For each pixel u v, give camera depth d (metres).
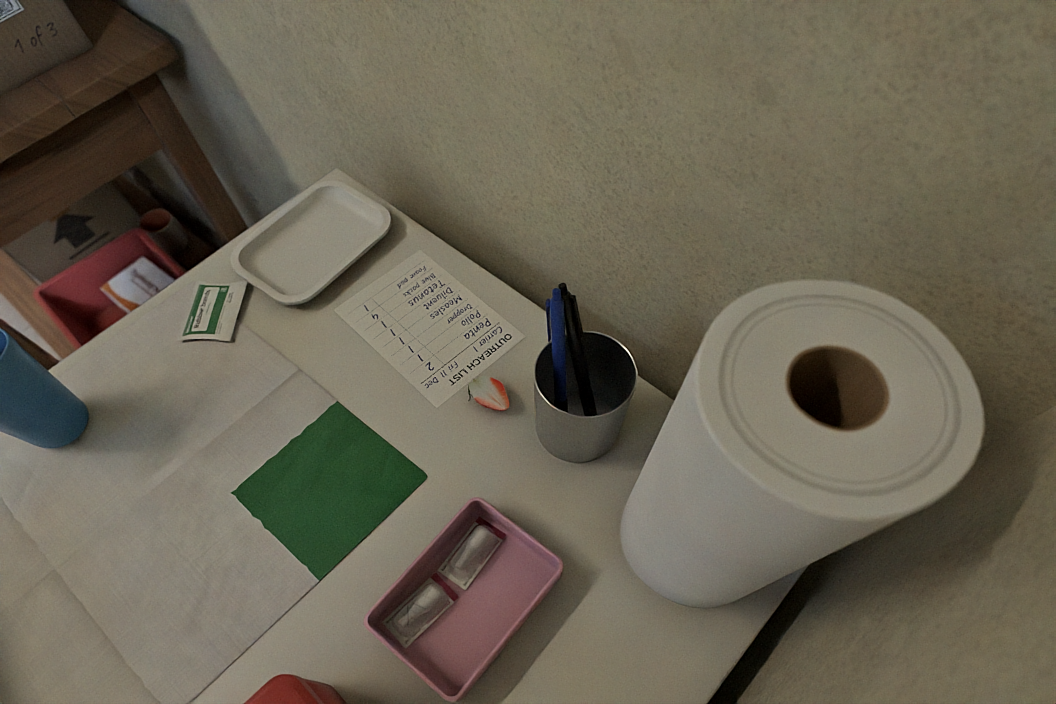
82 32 0.717
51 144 0.747
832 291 0.253
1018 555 0.231
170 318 0.528
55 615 0.421
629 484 0.453
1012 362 0.303
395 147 0.575
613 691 0.393
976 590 0.240
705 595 0.371
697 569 0.330
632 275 0.467
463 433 0.474
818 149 0.293
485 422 0.478
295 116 0.678
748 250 0.370
